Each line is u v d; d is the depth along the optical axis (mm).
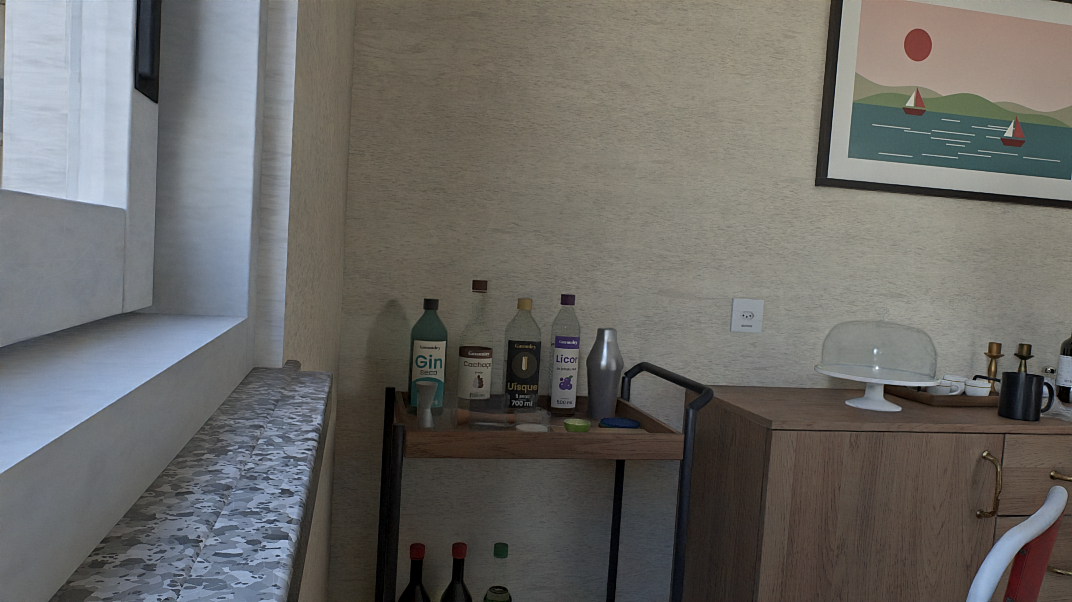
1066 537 1720
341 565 1811
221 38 334
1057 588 1725
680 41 1884
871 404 1759
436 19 1760
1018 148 2086
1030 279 2147
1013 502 1683
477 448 1419
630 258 1900
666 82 1884
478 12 1778
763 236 1969
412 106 1763
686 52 1889
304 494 193
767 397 1827
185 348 237
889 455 1609
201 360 244
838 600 1610
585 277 1880
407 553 1841
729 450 1713
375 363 1791
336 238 1141
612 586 1902
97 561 143
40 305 219
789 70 1949
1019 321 2150
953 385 1906
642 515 1960
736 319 1963
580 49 1834
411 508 1835
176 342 249
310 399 309
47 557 125
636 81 1868
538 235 1848
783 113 1955
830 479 1584
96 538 150
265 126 366
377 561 1781
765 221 1967
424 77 1764
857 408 1753
